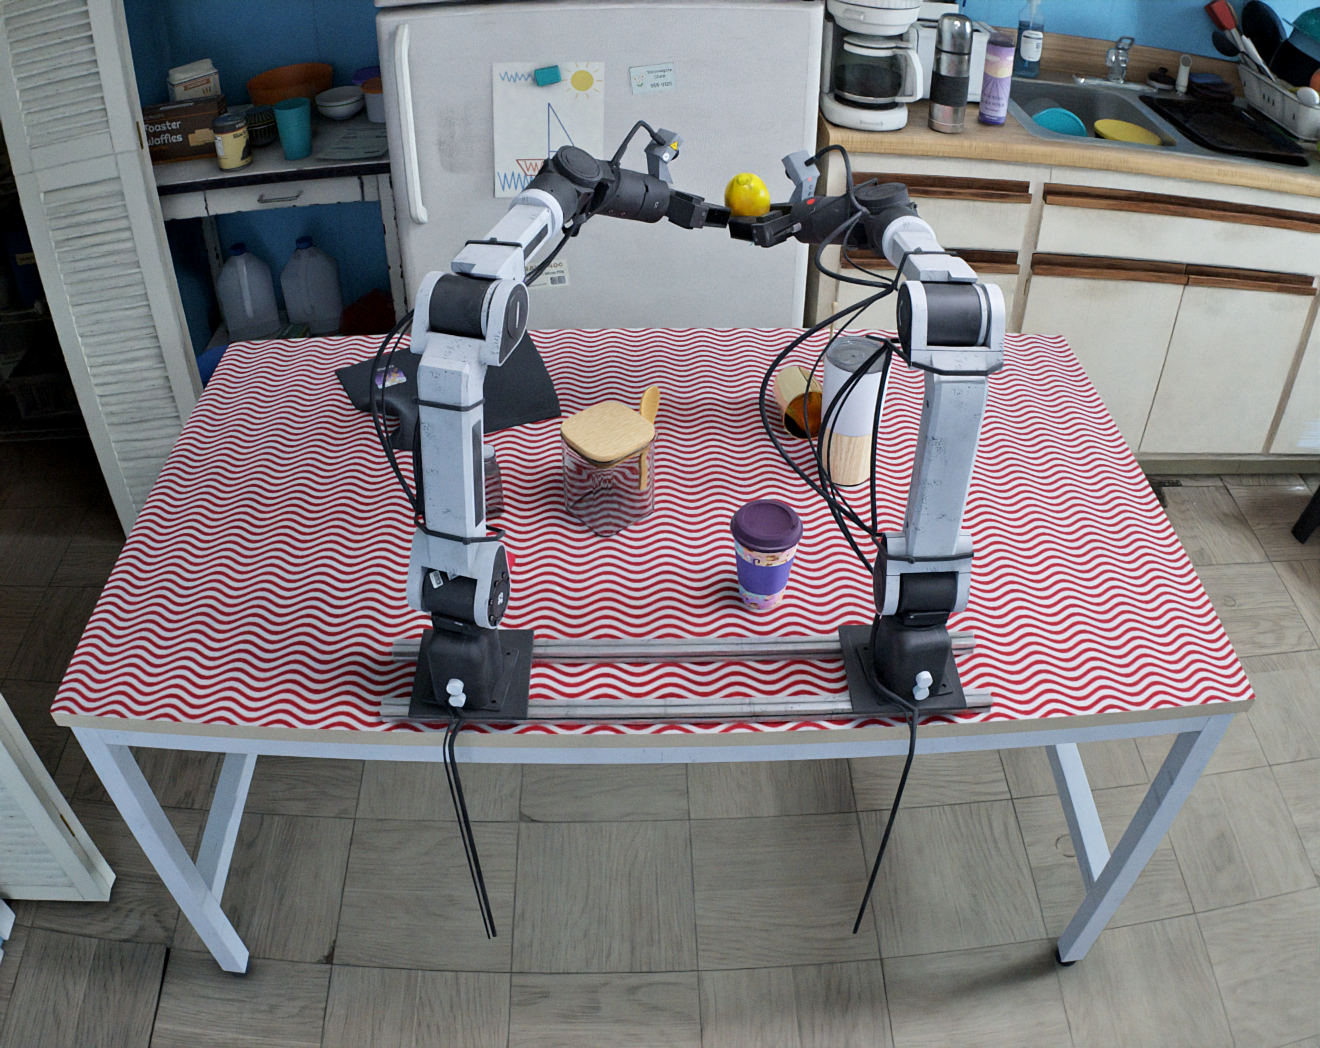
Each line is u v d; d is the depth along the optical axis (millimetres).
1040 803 1857
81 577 2348
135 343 2124
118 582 1309
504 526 1393
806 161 1213
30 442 2790
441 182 1822
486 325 961
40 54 1685
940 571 1051
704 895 1742
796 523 1212
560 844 1825
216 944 1514
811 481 1097
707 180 1833
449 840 1828
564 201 1090
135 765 1266
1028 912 1679
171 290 2080
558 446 1526
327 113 2259
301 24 2361
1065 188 2036
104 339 2100
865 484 1454
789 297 1984
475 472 1008
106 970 1569
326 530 1389
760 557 1206
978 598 1280
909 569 1051
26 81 1714
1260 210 2042
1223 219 2040
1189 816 1803
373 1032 1530
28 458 2728
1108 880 1428
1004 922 1668
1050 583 1297
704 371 1674
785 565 1224
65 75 1722
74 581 2337
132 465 2312
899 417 1577
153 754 1952
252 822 1841
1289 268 2118
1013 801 1865
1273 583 2289
